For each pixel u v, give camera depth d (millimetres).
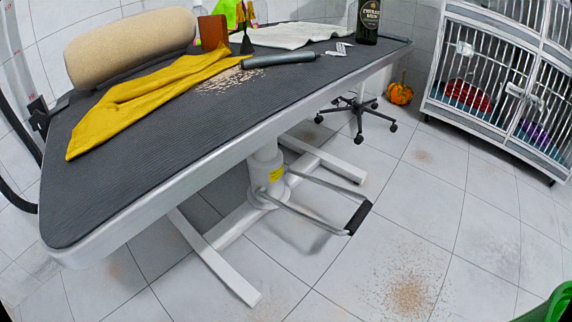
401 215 817
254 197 836
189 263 680
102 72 329
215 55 374
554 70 741
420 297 543
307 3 1122
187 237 704
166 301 558
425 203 852
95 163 168
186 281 625
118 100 239
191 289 604
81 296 487
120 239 130
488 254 598
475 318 422
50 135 220
